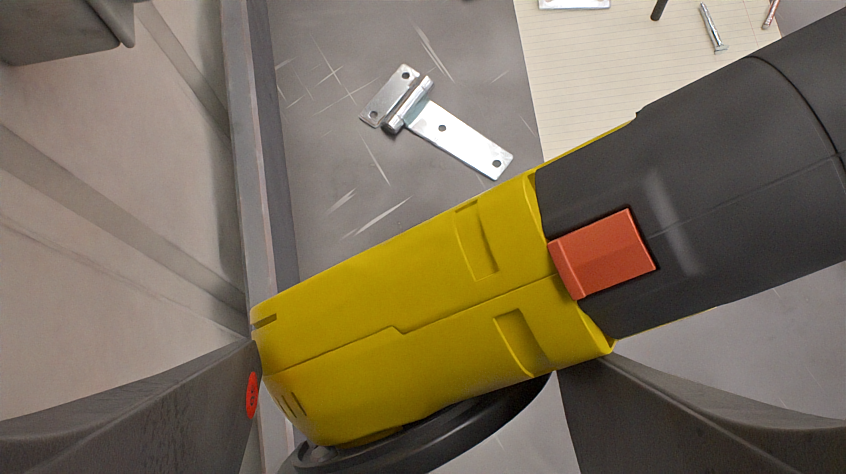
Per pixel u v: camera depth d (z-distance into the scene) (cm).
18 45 21.5
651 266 10.1
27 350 20.8
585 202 10.6
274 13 55.3
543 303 11.0
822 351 44.4
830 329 44.8
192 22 46.1
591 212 10.5
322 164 50.7
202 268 39.1
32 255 22.0
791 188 9.4
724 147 9.7
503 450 43.5
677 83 51.2
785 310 45.4
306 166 50.7
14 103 22.6
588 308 10.8
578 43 52.8
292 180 50.4
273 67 52.8
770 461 6.5
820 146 9.2
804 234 9.6
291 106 52.4
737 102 9.8
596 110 50.9
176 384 9.8
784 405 43.5
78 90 27.4
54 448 6.7
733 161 9.6
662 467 9.0
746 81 10.0
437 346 12.1
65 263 24.0
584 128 50.5
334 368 13.3
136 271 31.8
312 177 50.4
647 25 53.0
